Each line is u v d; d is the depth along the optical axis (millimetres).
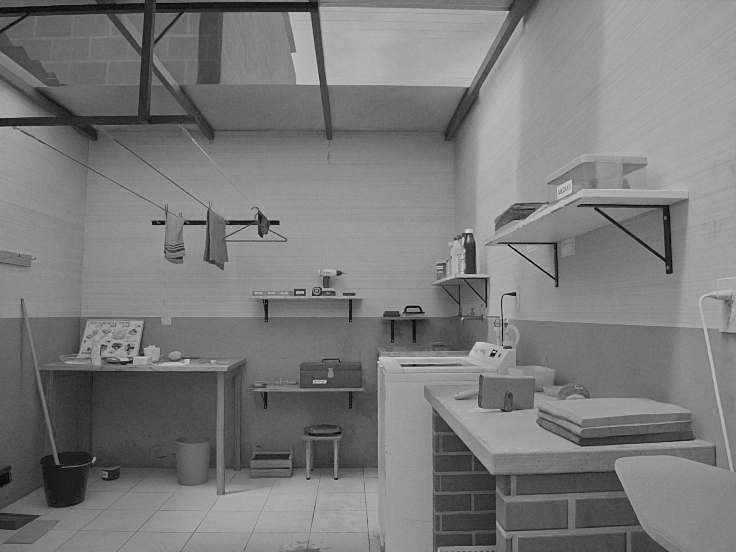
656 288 1322
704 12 1111
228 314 3830
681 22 1196
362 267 3889
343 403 3806
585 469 1070
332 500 3107
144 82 1747
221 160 3918
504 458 1066
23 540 2437
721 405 1071
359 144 3961
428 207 3940
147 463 3726
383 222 3920
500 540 1095
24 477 3067
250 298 3627
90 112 3529
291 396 3798
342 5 2313
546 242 1975
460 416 1436
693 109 1163
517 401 1517
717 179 1087
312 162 3939
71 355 3659
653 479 839
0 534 2505
